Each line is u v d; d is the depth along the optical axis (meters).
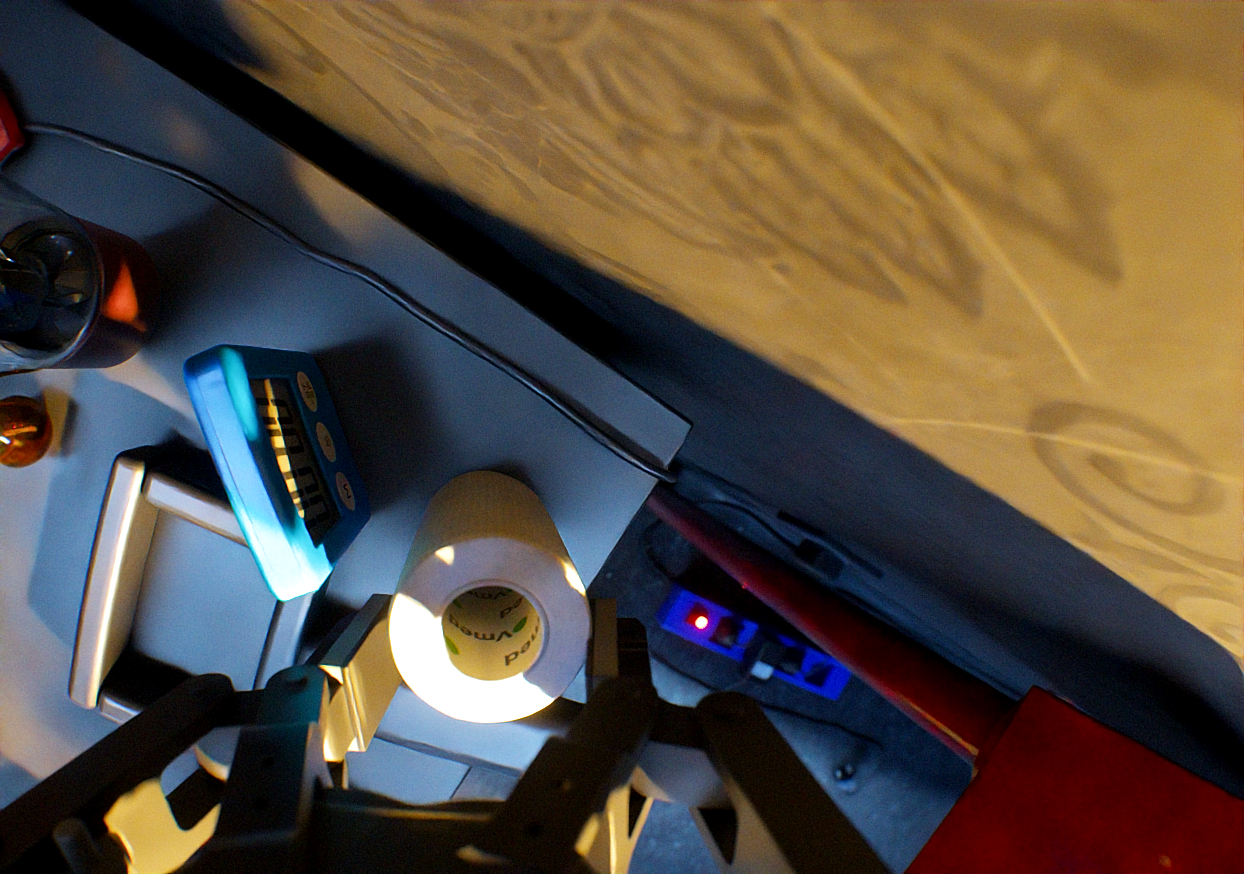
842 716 0.947
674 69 0.067
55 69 0.133
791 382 0.163
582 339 0.323
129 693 0.149
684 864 0.905
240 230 0.160
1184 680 0.166
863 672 0.323
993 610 0.307
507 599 0.166
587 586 0.204
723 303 0.138
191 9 0.139
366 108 0.149
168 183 0.152
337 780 0.101
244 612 0.174
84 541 0.156
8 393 0.143
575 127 0.096
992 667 0.827
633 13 0.060
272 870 0.054
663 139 0.084
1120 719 0.396
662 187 0.100
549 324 0.190
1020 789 0.189
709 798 0.099
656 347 0.228
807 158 0.069
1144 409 0.066
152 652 0.166
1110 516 0.101
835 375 0.136
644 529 0.812
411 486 0.185
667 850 0.892
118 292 0.120
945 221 0.063
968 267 0.068
